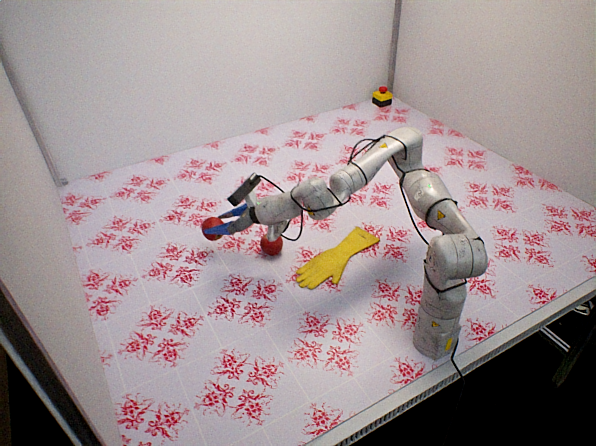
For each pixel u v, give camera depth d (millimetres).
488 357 1108
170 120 1767
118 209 1557
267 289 1253
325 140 1906
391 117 2060
